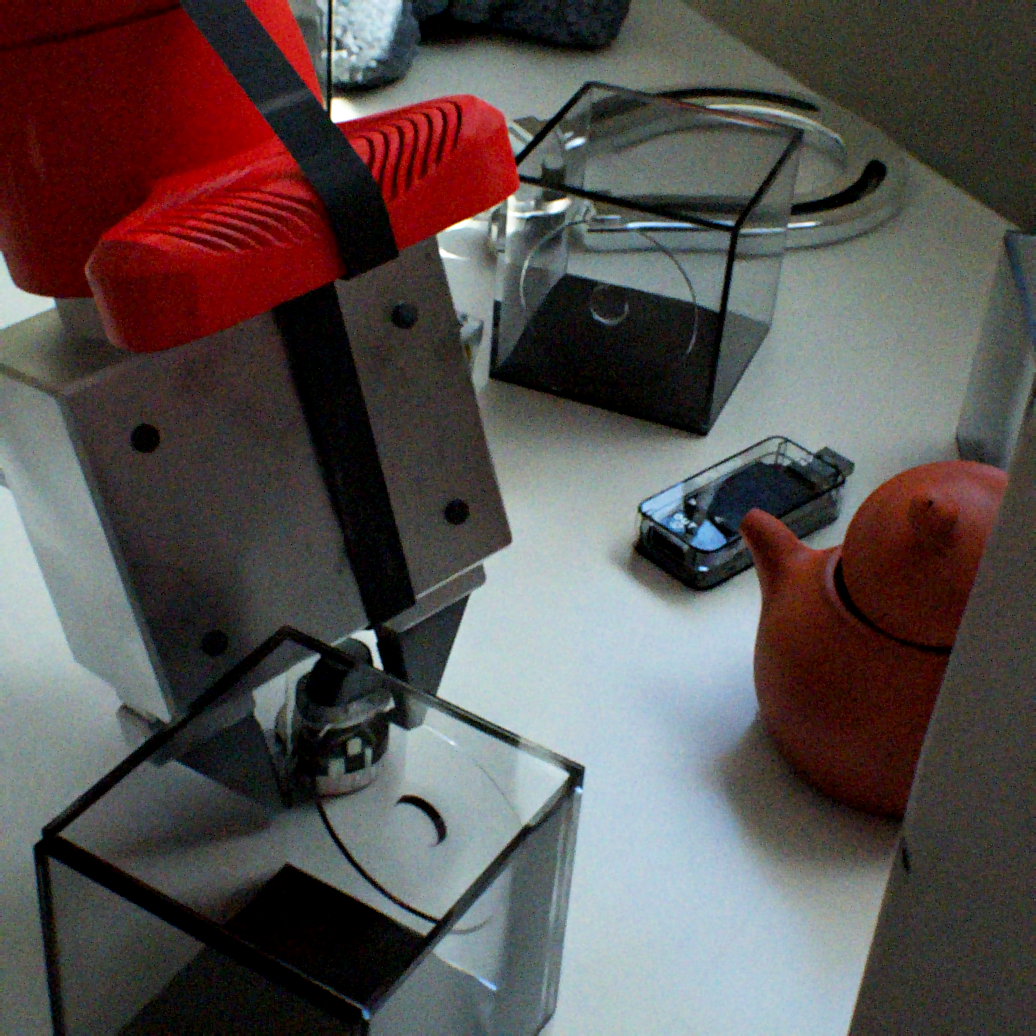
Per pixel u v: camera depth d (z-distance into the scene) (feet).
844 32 3.625
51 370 1.341
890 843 1.631
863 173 2.560
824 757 1.613
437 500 1.510
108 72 1.254
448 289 1.470
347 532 1.459
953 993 0.741
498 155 1.281
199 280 1.169
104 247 1.178
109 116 1.262
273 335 1.388
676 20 3.000
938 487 1.594
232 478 1.395
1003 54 3.278
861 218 2.466
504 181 1.289
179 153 1.279
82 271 1.314
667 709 1.744
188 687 1.415
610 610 1.850
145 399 1.339
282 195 1.201
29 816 1.587
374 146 1.238
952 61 3.391
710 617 1.852
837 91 3.686
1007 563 0.687
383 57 2.663
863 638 1.588
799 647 1.622
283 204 1.197
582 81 2.798
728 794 1.664
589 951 1.515
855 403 2.169
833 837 1.632
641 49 2.903
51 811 1.593
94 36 1.246
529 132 2.552
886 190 2.516
